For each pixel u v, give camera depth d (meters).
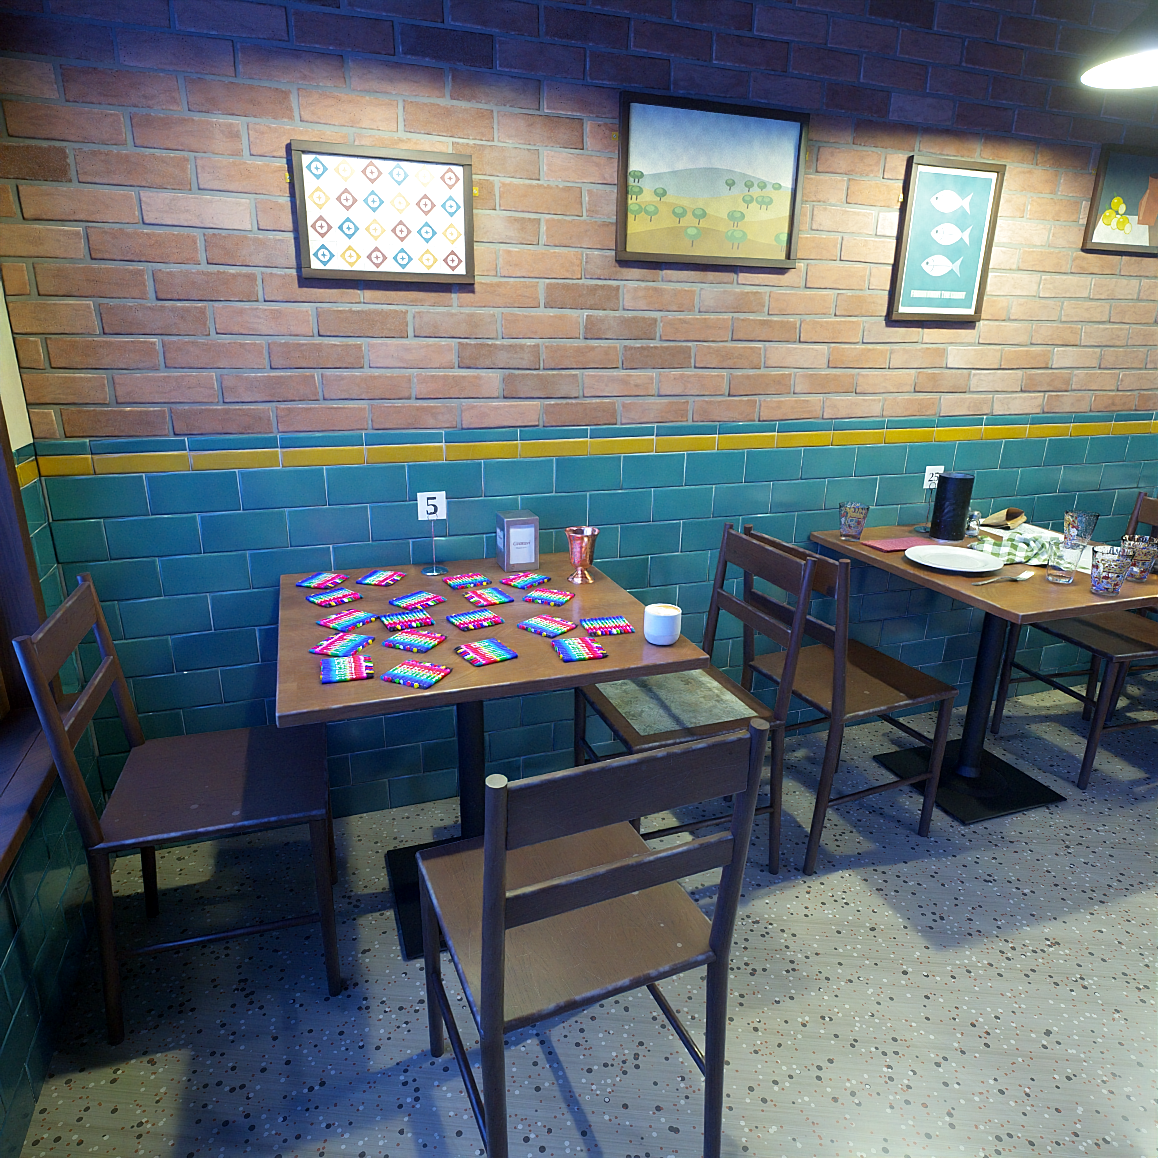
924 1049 1.544
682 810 2.306
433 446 2.016
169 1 1.576
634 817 0.982
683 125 1.974
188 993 1.648
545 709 2.364
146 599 1.896
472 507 2.098
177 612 1.928
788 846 2.150
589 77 1.876
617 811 0.968
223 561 1.927
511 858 1.374
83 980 1.676
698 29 1.928
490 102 1.821
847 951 1.786
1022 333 2.541
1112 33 2.323
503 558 2.027
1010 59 2.232
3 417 1.555
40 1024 1.455
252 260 1.757
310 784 1.587
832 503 2.490
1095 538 2.945
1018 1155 1.346
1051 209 2.435
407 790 2.289
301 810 1.501
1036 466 2.737
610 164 1.952
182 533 1.877
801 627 1.817
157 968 1.711
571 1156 1.333
